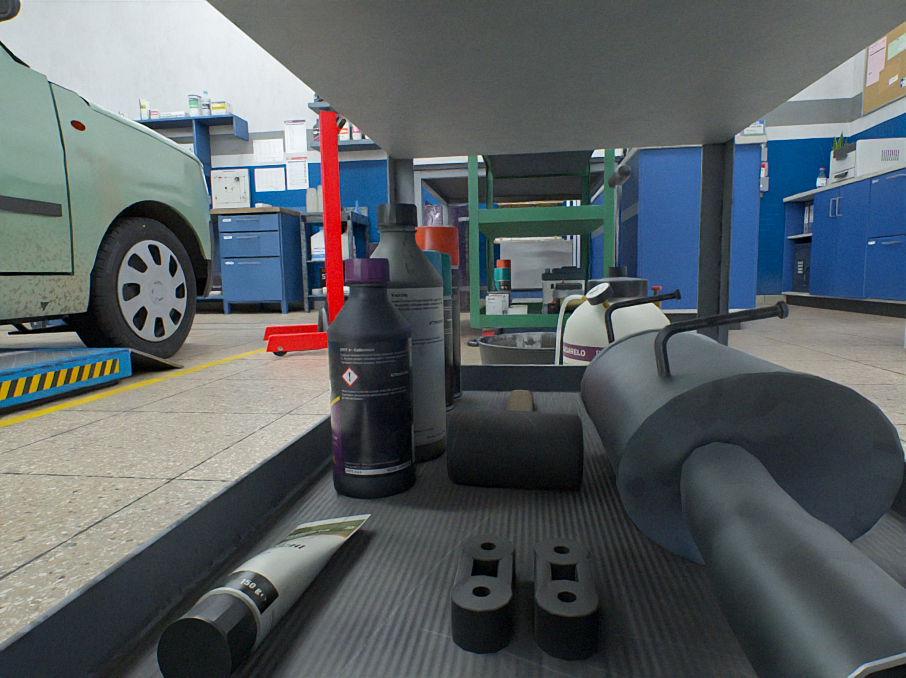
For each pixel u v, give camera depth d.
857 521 0.309
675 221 2.770
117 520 0.707
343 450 0.426
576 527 0.371
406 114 0.571
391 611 0.282
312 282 5.283
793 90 0.518
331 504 0.416
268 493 0.403
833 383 0.300
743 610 0.168
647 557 0.330
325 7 0.342
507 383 0.804
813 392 0.306
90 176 1.737
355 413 0.417
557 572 0.286
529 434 0.419
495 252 5.065
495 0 0.337
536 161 2.115
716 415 0.314
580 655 0.244
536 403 0.726
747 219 2.723
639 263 2.816
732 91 0.518
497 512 0.396
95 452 0.990
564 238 4.967
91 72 5.407
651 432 0.320
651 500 0.325
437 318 0.506
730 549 0.188
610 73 0.465
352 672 0.239
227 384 1.607
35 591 0.548
